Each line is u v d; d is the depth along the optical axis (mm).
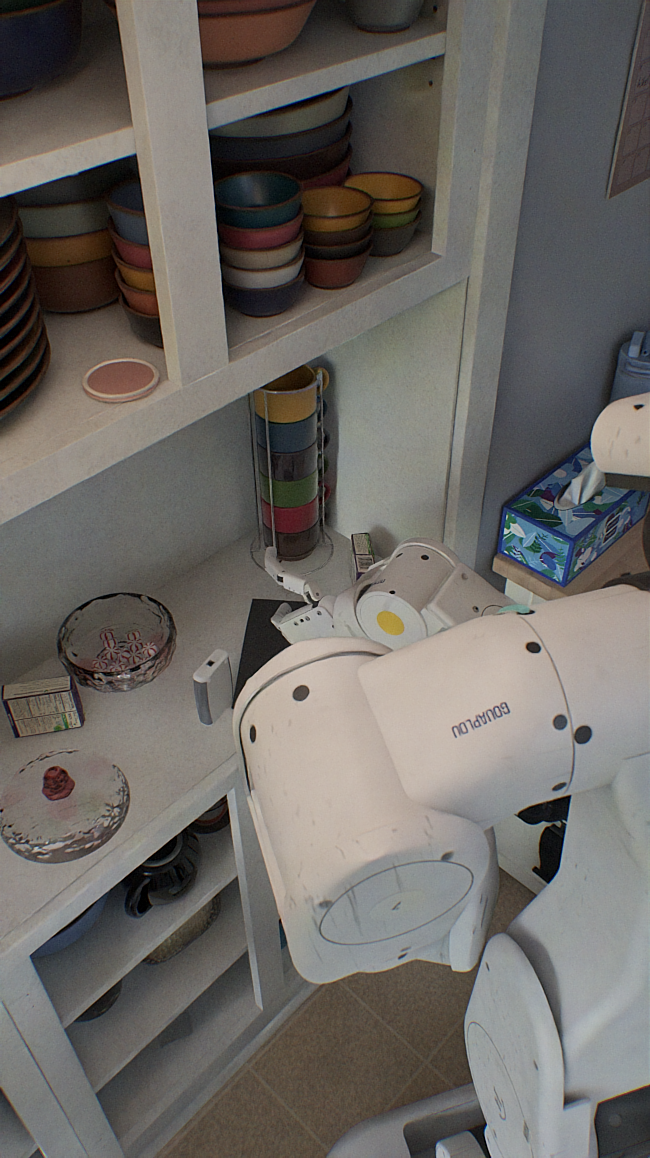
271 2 736
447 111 917
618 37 1059
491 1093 794
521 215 1085
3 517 743
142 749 1180
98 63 813
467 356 1124
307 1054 1745
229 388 861
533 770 460
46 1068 1202
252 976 1602
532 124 1017
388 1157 1281
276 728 500
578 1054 649
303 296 942
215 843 1409
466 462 1231
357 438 1335
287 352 895
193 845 1320
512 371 1243
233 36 744
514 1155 766
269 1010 1691
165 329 789
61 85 767
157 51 651
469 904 684
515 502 1405
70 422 780
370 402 1277
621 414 479
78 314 920
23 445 757
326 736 481
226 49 755
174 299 765
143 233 773
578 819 638
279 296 882
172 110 682
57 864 1064
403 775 465
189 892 1351
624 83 1113
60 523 1195
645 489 471
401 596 895
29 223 825
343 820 453
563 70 1012
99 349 869
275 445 1278
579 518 1376
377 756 472
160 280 759
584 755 465
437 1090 1696
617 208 1243
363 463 1354
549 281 1203
